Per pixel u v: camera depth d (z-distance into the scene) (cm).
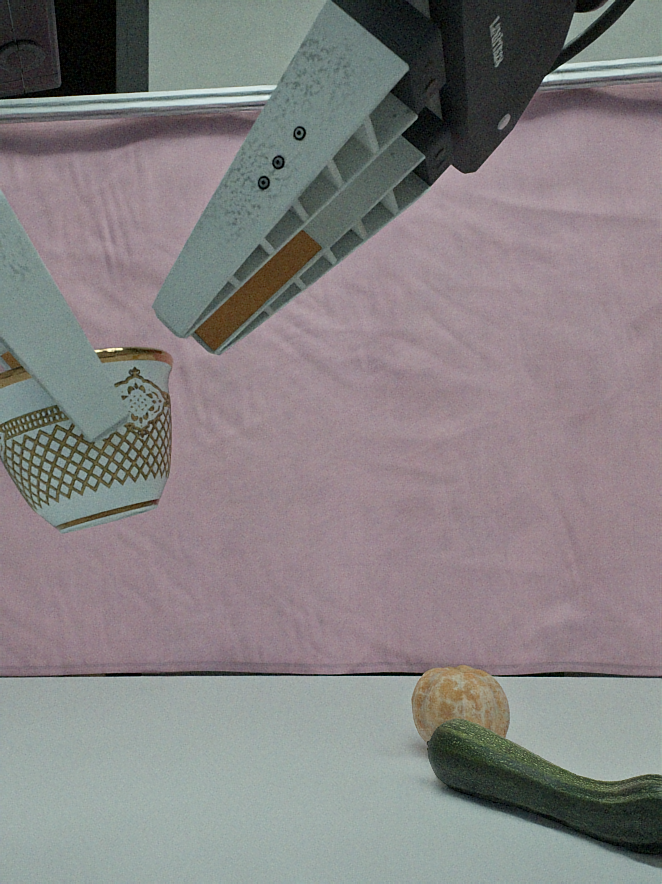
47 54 30.4
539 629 84.2
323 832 39.9
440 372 87.0
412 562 85.7
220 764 51.9
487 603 83.4
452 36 21.2
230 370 89.9
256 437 88.7
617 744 55.7
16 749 56.9
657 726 60.7
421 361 87.5
